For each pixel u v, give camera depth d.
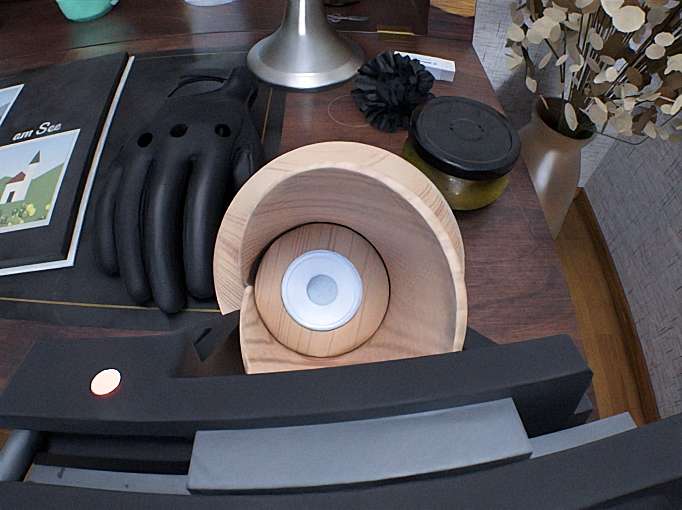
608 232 1.230
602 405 0.988
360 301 0.091
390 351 0.076
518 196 0.317
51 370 0.053
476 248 0.287
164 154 0.251
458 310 0.059
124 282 0.239
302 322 0.089
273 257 0.089
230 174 0.270
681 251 0.886
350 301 0.089
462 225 0.298
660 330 0.956
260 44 0.410
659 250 0.976
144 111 0.358
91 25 0.475
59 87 0.364
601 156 1.242
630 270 1.110
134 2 0.513
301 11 0.348
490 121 0.288
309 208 0.076
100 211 0.249
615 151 1.171
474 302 0.263
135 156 0.256
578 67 0.476
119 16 0.486
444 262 0.062
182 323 0.245
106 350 0.056
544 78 1.003
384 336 0.082
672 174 0.913
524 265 0.281
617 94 0.519
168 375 0.052
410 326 0.073
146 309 0.249
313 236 0.089
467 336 0.088
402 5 0.508
